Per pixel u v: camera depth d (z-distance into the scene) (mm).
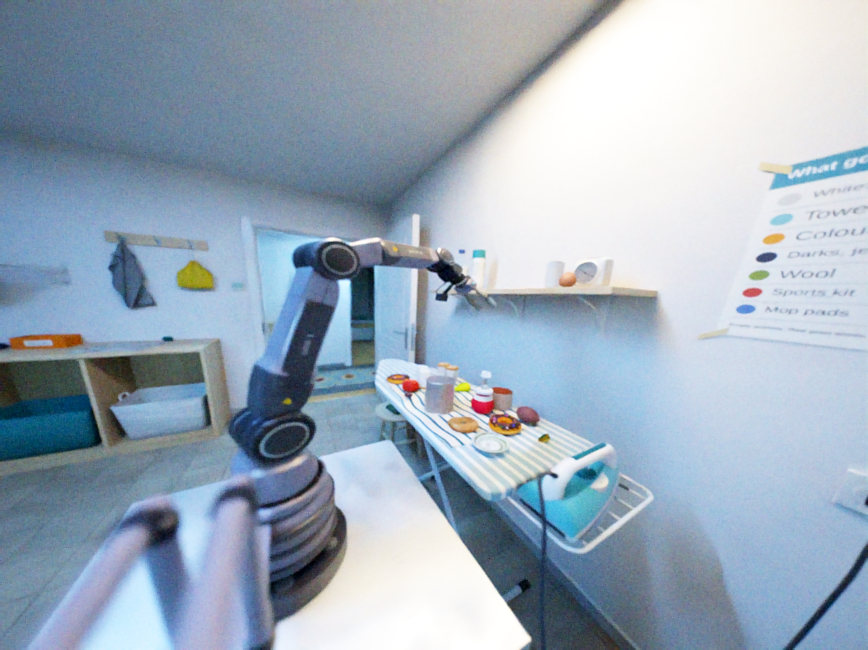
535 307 1005
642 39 655
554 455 640
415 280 1674
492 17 766
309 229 2158
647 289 636
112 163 1608
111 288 1733
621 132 709
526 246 1024
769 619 534
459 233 1427
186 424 1787
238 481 184
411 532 526
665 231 640
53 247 1582
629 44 680
